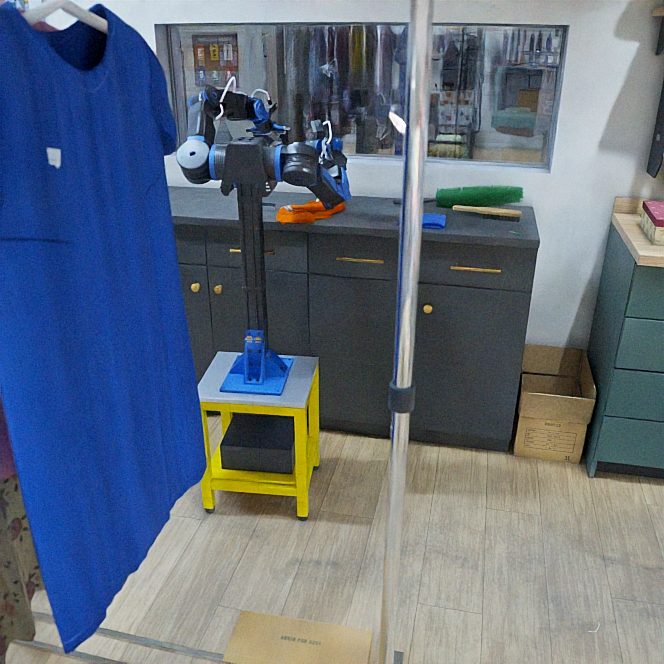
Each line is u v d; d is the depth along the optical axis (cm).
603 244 251.6
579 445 245.4
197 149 184.4
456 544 210.1
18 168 74.3
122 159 94.8
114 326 97.6
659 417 222.5
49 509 88.6
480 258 220.5
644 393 220.1
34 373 82.1
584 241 252.8
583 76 228.2
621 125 232.1
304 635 136.7
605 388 228.8
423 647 174.3
